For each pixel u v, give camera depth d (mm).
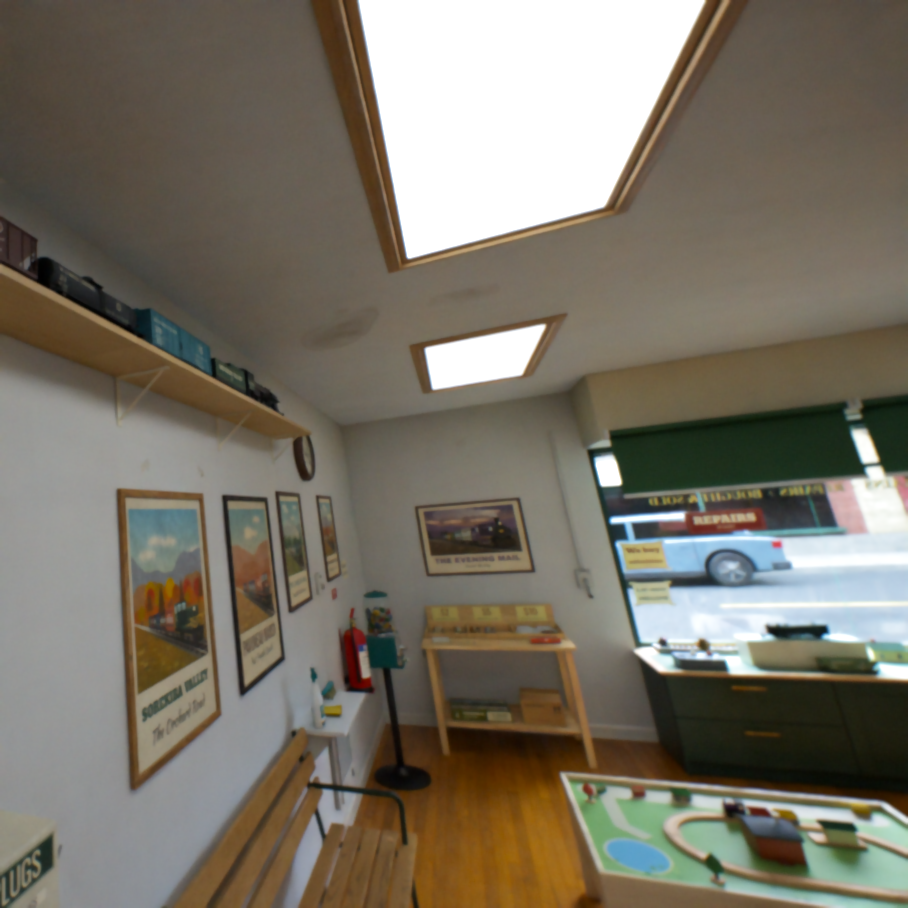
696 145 1405
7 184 1330
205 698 1792
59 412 1363
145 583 1579
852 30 1080
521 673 4282
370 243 1776
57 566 1261
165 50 1003
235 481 2394
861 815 2090
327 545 3784
